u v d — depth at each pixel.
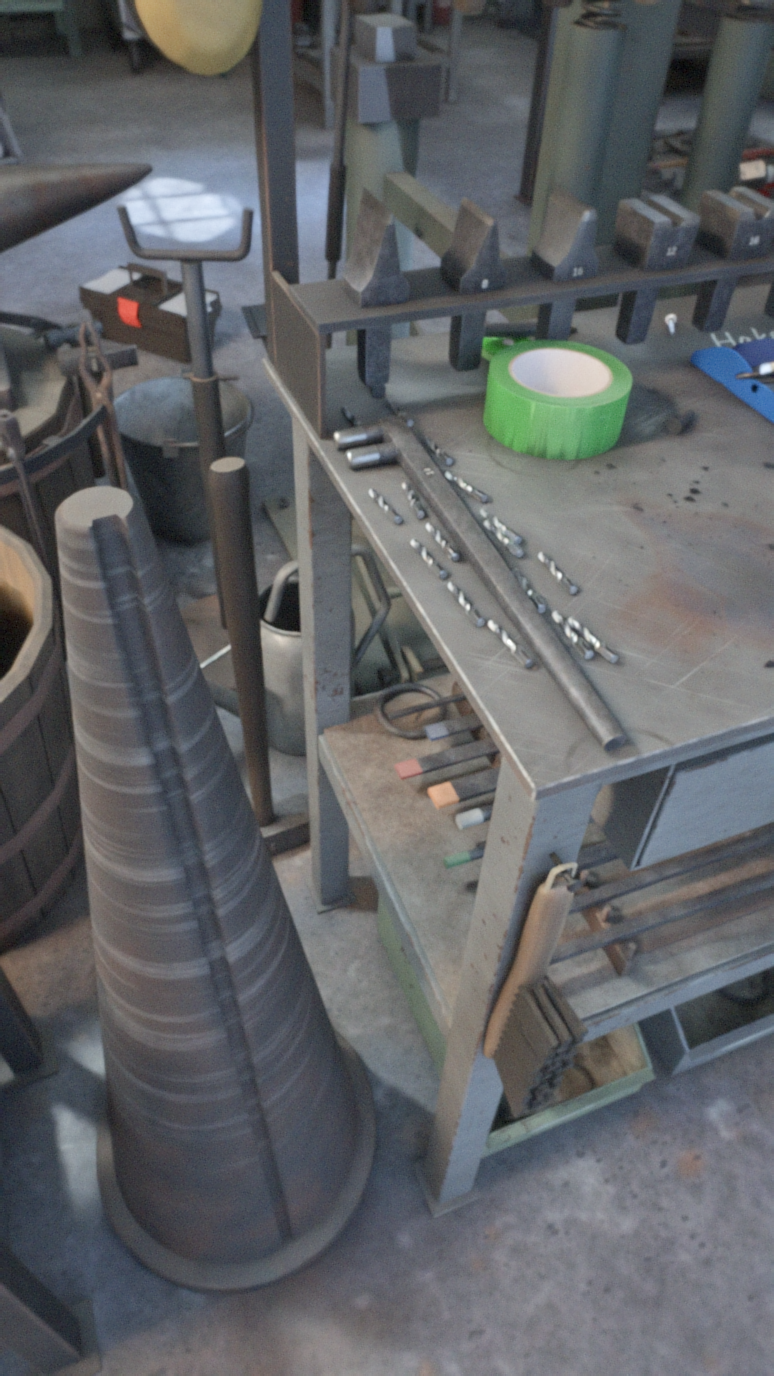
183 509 1.942
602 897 0.907
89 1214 1.090
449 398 0.784
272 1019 0.795
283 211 0.717
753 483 0.706
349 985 1.303
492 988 0.707
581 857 0.934
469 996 0.765
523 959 0.652
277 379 0.797
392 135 1.489
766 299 0.954
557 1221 1.101
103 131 4.133
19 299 2.864
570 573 0.619
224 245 3.231
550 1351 1.011
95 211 3.424
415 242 3.311
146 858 0.620
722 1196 1.126
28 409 1.513
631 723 0.524
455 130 4.329
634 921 0.889
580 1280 1.059
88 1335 1.002
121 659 0.521
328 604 0.971
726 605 0.601
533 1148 1.158
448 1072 0.895
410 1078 1.215
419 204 1.428
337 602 0.973
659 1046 1.236
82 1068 1.210
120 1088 0.858
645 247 0.738
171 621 0.532
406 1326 1.022
